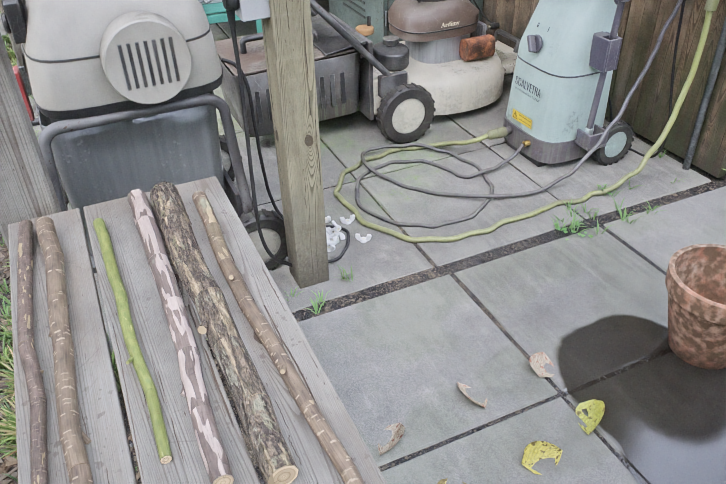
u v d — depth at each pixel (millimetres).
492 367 1425
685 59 1998
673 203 1921
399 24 2296
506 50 2540
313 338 1513
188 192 1165
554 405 1337
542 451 1242
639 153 2155
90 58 1311
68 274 984
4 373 1454
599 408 1313
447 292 1629
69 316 909
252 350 847
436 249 1773
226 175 1723
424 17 2250
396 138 2228
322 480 691
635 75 2193
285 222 1607
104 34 1298
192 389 763
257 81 2055
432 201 1965
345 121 2417
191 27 1379
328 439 708
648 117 2190
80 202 1502
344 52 2127
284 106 1374
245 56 2133
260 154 1662
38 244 1049
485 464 1231
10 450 1285
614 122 1950
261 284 954
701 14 1908
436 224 1849
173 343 861
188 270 919
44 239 1008
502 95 2565
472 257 1745
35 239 1060
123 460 717
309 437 735
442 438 1281
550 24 1932
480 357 1449
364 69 2211
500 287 1640
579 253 1743
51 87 1323
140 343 862
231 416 762
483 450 1256
